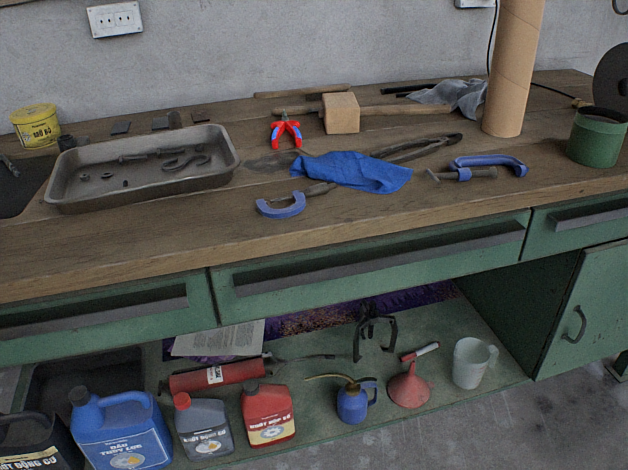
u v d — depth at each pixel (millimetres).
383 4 1210
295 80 1266
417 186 795
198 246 665
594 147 821
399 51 1297
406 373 1173
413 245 782
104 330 729
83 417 890
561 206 855
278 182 823
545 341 1126
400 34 1269
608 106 932
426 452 1242
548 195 790
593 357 1223
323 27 1205
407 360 1283
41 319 653
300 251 755
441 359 1288
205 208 756
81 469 1001
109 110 1173
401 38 1277
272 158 909
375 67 1306
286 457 1247
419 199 757
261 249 689
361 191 786
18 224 735
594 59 1483
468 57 1362
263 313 800
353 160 838
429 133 996
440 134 990
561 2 1334
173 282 713
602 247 957
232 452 1065
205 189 811
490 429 1290
